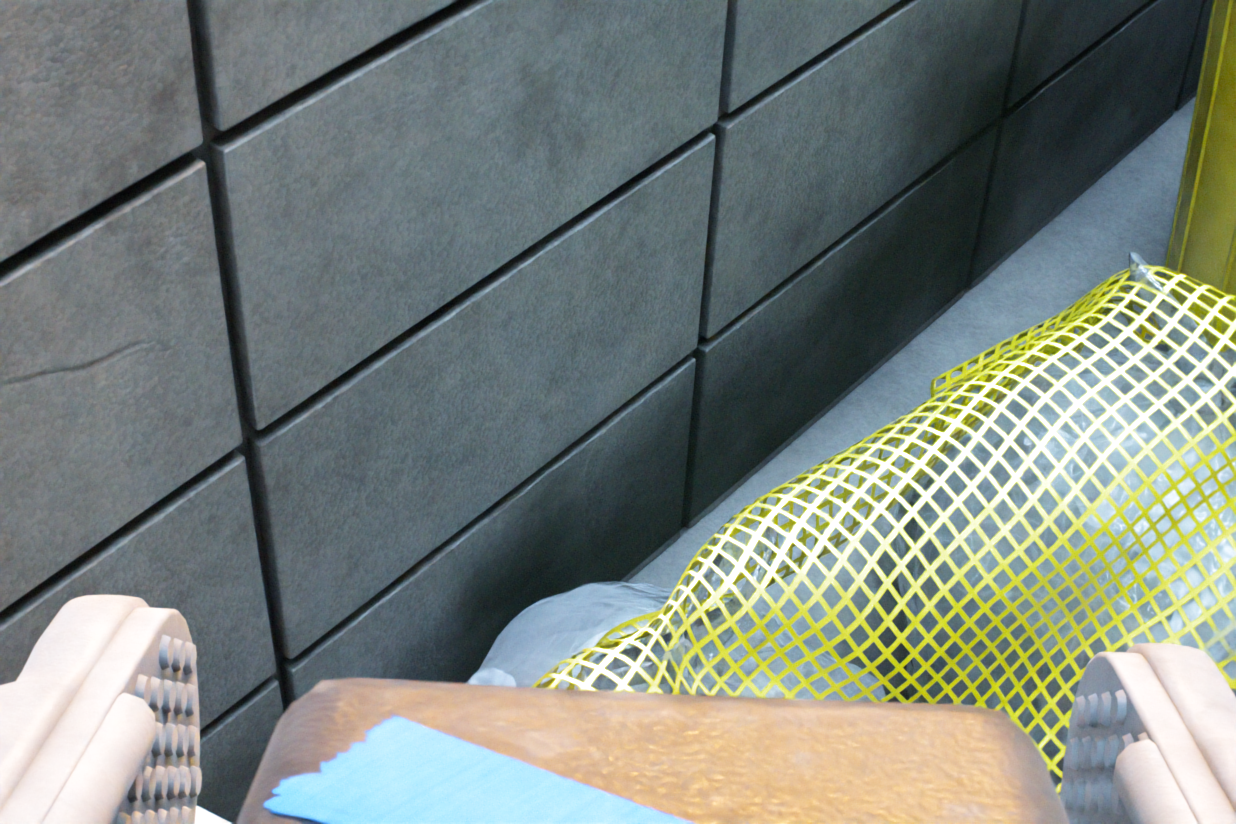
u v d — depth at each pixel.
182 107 0.865
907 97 1.454
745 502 1.569
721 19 1.190
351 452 1.116
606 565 1.458
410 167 1.023
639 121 1.177
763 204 1.360
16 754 0.136
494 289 1.147
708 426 1.474
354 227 1.012
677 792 0.070
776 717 0.077
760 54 1.250
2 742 0.137
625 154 1.184
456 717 0.076
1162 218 1.859
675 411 1.417
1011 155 1.678
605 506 1.407
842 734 0.076
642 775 0.072
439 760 0.071
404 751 0.072
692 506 1.527
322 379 1.058
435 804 0.068
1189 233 1.630
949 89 1.507
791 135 1.340
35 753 0.138
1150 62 1.844
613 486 1.400
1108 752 0.161
